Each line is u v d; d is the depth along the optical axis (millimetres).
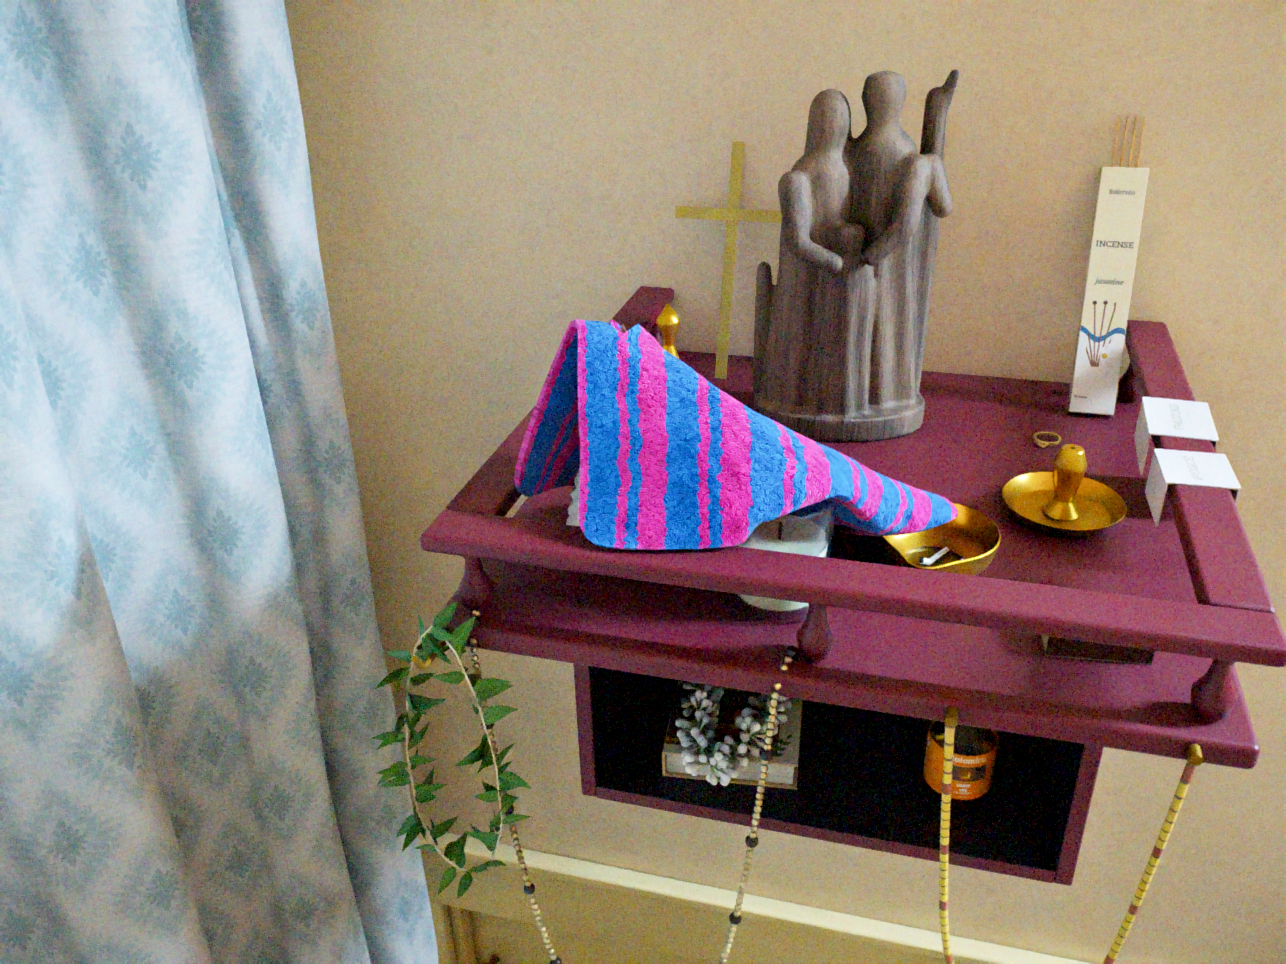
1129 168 840
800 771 830
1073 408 880
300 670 1012
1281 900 1139
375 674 1155
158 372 848
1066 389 931
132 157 766
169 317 821
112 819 818
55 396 816
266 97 867
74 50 733
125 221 788
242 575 933
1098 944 1233
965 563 647
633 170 963
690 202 963
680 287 1002
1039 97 850
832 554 709
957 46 849
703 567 588
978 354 957
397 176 1027
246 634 961
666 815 1321
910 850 766
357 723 1167
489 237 1030
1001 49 841
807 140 793
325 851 1112
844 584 571
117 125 755
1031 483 775
